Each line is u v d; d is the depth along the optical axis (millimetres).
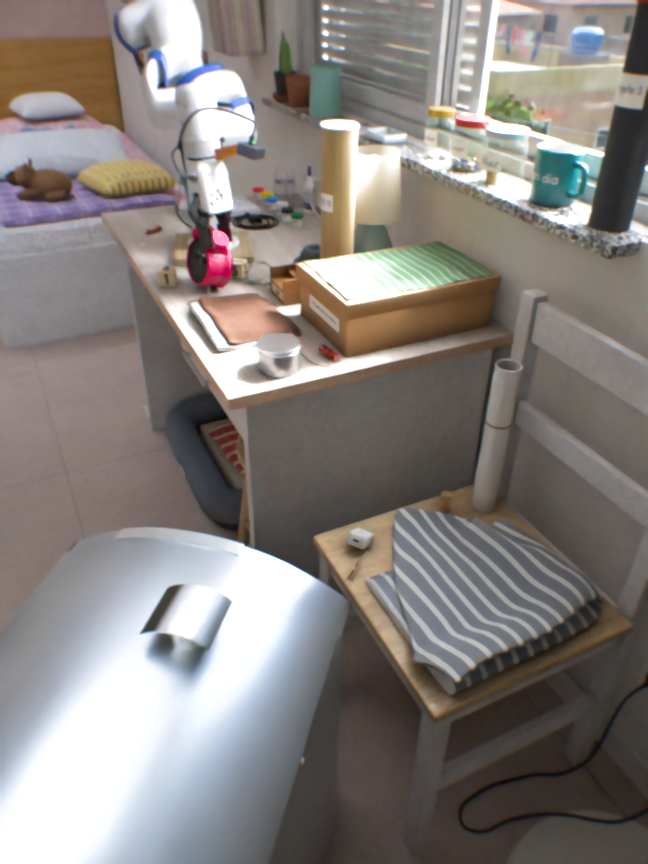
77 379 2651
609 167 1058
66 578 995
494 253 1394
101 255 2806
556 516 1411
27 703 794
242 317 1374
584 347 1113
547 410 1360
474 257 1456
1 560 1856
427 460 1511
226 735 786
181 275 1602
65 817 682
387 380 1338
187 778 736
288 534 1437
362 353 1295
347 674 1578
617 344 1063
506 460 1381
